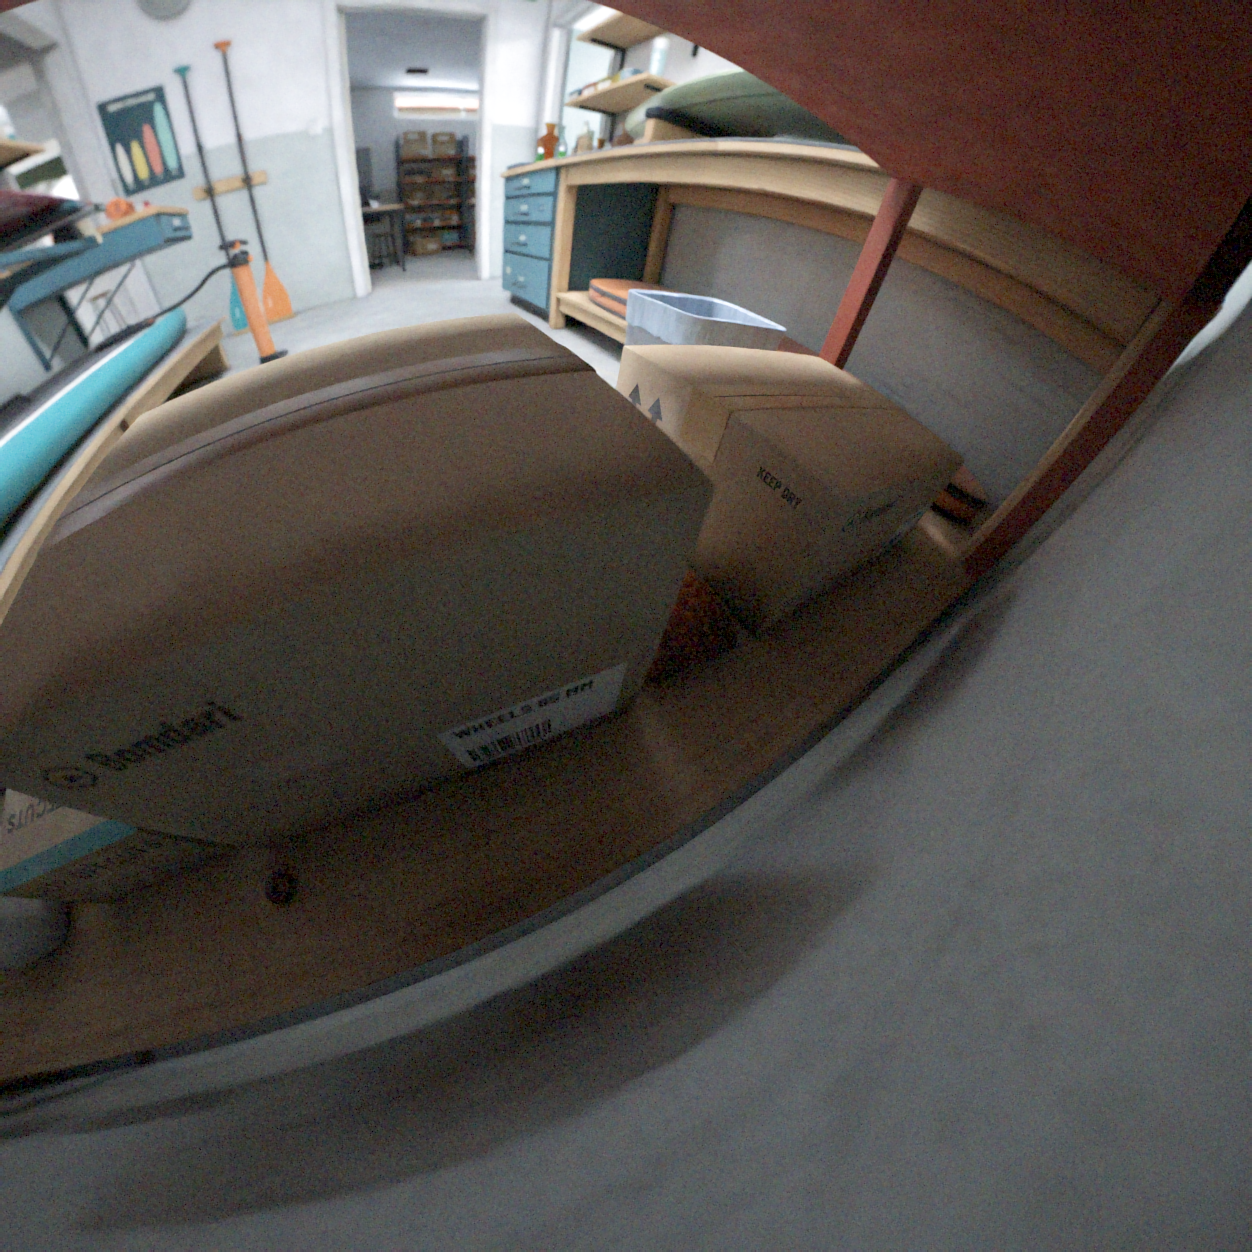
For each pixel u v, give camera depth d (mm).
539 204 1133
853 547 312
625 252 1382
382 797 200
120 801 74
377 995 290
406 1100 68
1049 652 118
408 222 3757
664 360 304
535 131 1509
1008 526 412
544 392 148
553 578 124
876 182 358
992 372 684
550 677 180
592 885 419
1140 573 81
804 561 263
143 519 80
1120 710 53
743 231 1063
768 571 297
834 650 354
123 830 95
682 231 1274
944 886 63
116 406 448
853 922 77
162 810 93
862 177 369
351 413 126
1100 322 229
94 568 65
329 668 99
